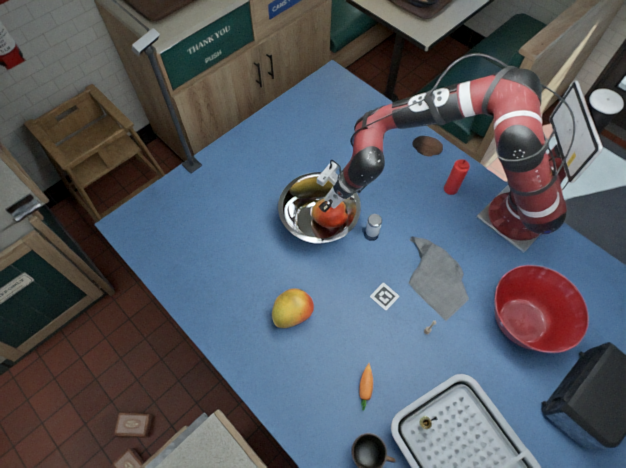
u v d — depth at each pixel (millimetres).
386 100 2042
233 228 1733
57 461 2169
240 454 1368
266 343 1521
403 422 1348
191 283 1626
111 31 2323
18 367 2380
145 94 2604
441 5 2566
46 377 2355
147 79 2386
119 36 2276
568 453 1358
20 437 2220
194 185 1828
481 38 3384
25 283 1986
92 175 2316
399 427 1351
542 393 1440
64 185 2807
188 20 2078
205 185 1828
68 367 2379
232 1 2142
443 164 1870
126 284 2599
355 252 1681
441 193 1802
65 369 2374
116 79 2591
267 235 1717
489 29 3297
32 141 2469
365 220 1746
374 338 1527
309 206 1777
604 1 2189
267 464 2157
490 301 1587
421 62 3447
